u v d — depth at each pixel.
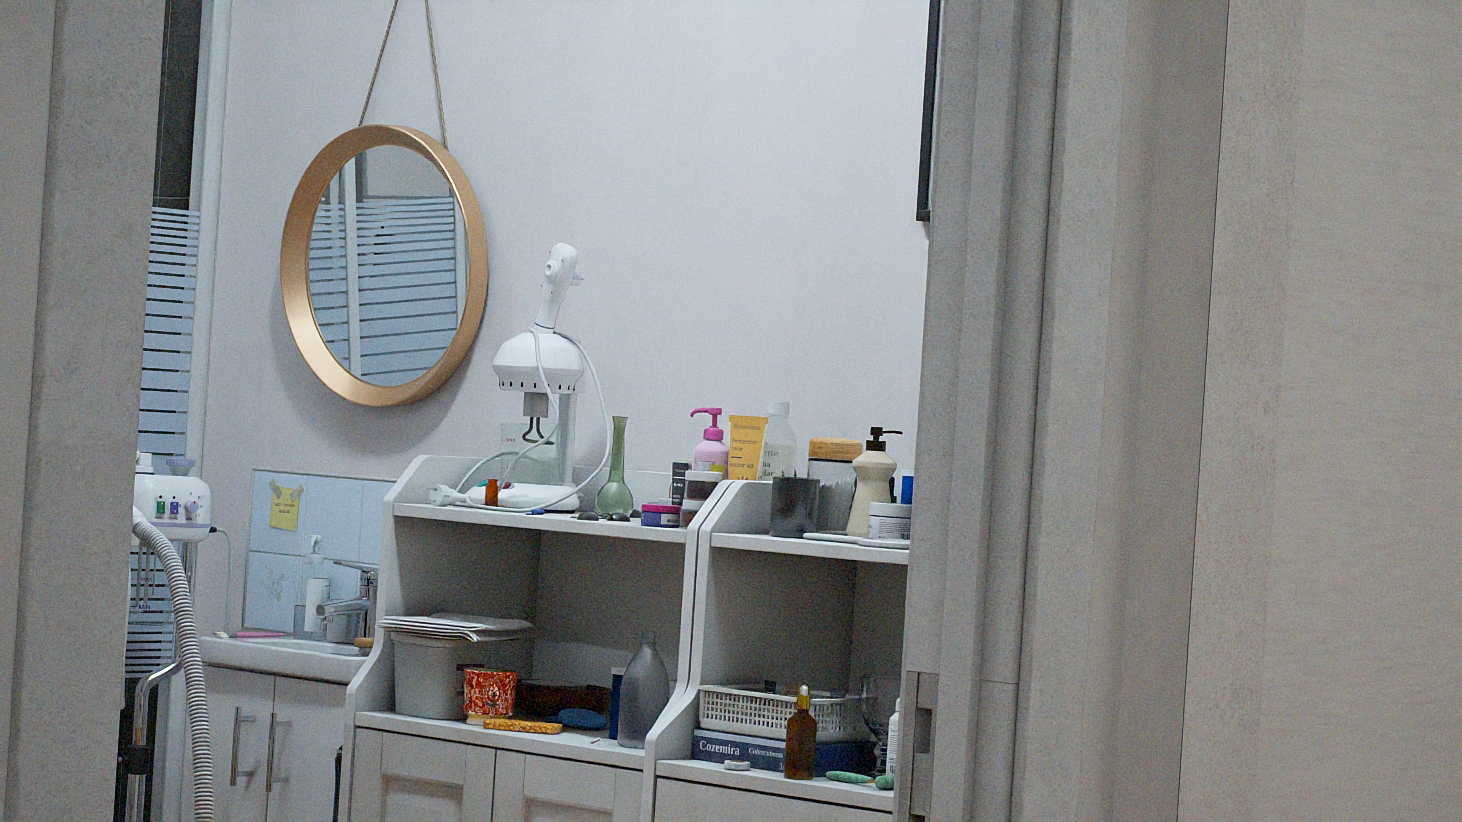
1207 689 2.818
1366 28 3.047
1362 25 3.043
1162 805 2.806
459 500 6.038
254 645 6.436
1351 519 3.065
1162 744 2.809
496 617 6.262
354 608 6.525
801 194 6.002
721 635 5.632
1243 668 2.852
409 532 6.105
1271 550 2.980
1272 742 2.994
